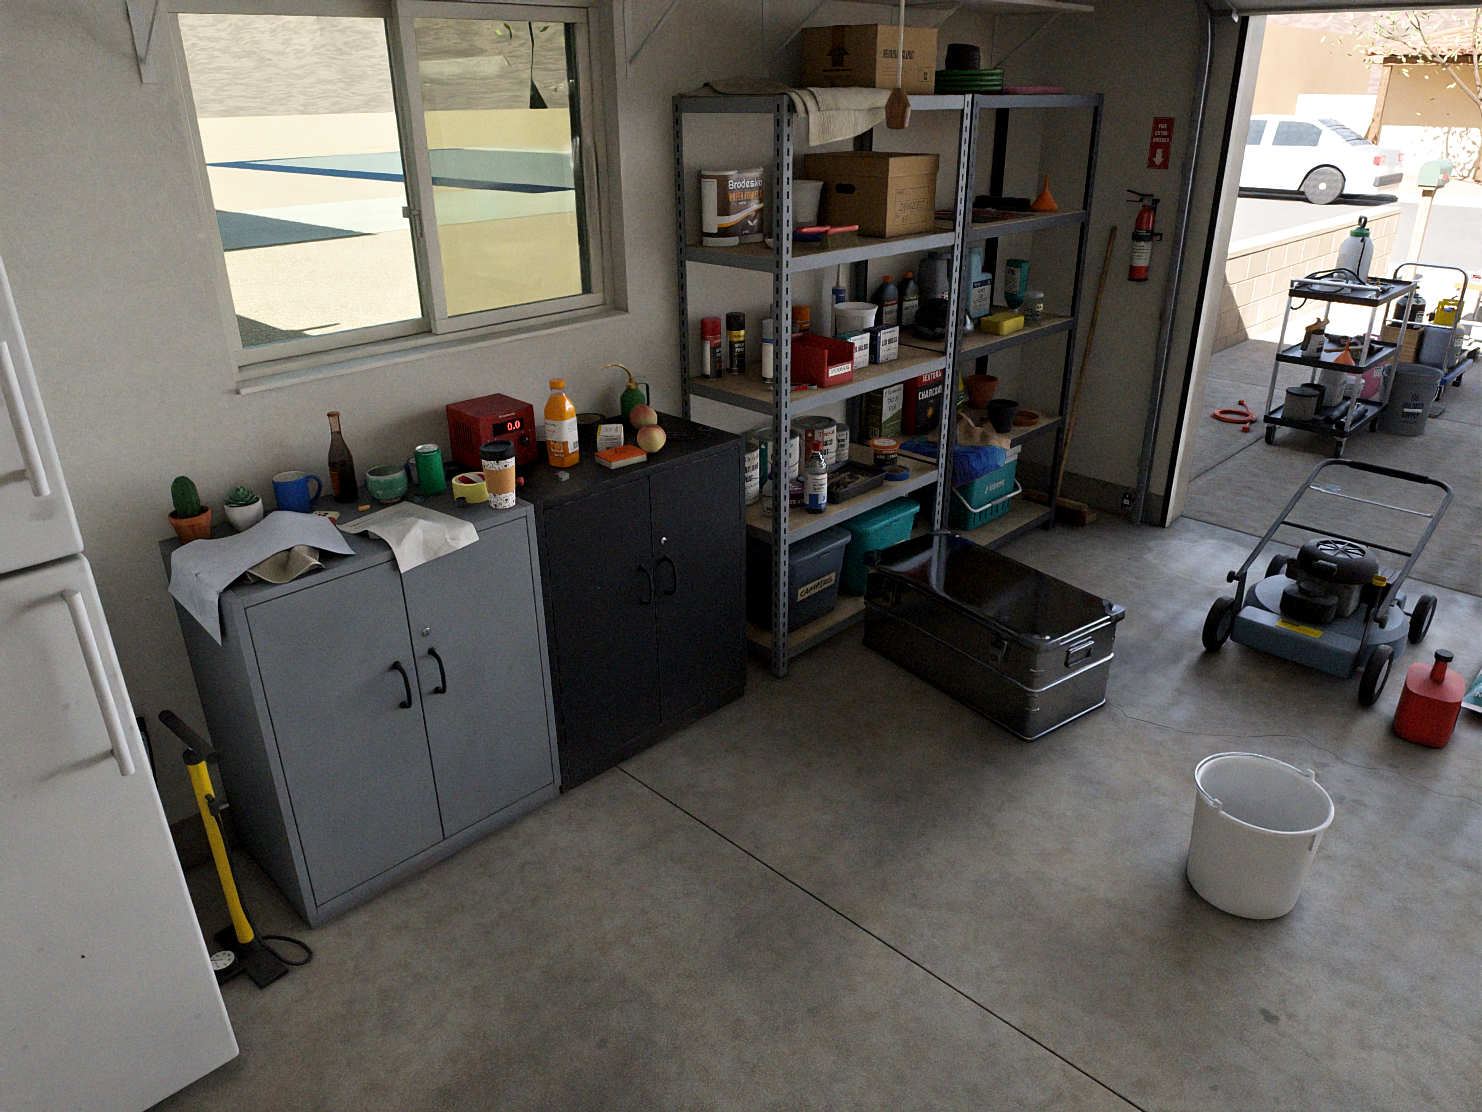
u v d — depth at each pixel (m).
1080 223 4.528
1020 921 2.475
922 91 3.274
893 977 2.323
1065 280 4.660
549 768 2.868
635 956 2.389
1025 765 3.049
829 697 3.405
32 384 1.498
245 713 2.270
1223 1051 2.123
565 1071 2.104
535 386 3.012
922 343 3.861
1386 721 3.228
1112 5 4.146
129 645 2.402
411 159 2.642
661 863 2.679
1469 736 3.144
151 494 2.342
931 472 3.830
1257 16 3.880
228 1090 2.061
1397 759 3.043
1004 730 3.217
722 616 3.211
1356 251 5.580
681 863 2.679
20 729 1.618
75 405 2.178
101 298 2.155
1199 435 5.923
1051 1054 2.127
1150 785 2.952
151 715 2.486
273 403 2.482
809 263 3.024
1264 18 3.930
